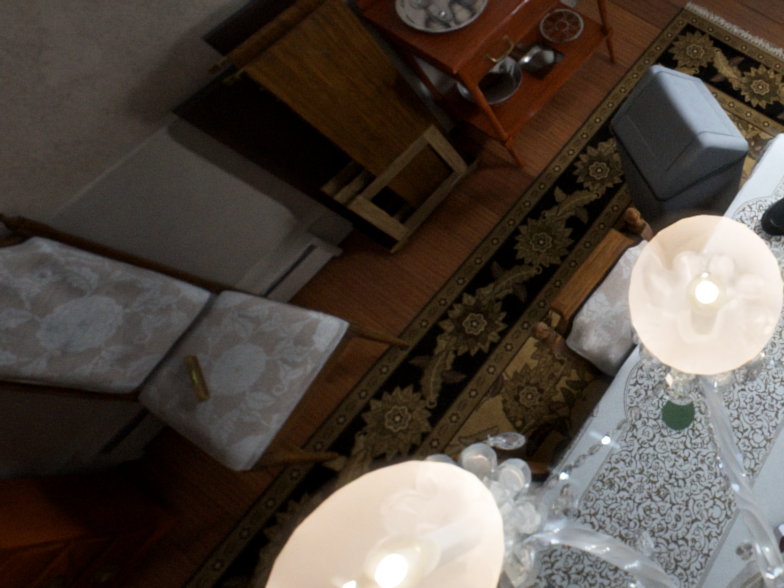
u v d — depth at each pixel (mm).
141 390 1600
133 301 1472
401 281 2231
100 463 1829
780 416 1432
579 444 1360
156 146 1498
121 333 1467
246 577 1792
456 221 2353
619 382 1427
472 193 2412
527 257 2306
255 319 1670
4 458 1577
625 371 1437
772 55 2853
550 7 2046
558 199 2425
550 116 2603
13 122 1233
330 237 2214
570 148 2533
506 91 2326
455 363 2112
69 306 1356
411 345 2126
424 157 2144
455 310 2193
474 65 1842
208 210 1733
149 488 1875
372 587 250
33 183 1319
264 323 1667
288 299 2116
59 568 1541
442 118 2436
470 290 2230
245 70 1382
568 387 2111
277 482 1906
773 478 1371
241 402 1571
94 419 1750
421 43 1767
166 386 1578
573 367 2143
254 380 1599
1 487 1543
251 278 1988
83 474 1775
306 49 1483
